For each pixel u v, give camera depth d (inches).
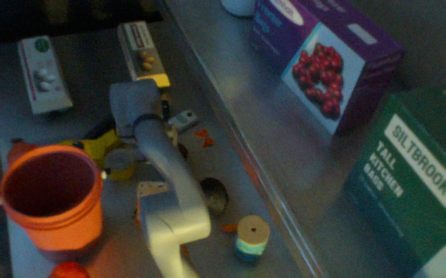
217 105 20.38
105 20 59.27
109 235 36.75
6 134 42.98
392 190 14.71
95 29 59.69
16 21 54.36
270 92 21.17
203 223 18.85
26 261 34.49
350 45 16.94
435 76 20.78
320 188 17.50
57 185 36.00
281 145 18.87
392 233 15.25
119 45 54.47
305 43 19.19
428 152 12.78
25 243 35.50
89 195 30.16
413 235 14.21
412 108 13.36
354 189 16.88
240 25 24.85
